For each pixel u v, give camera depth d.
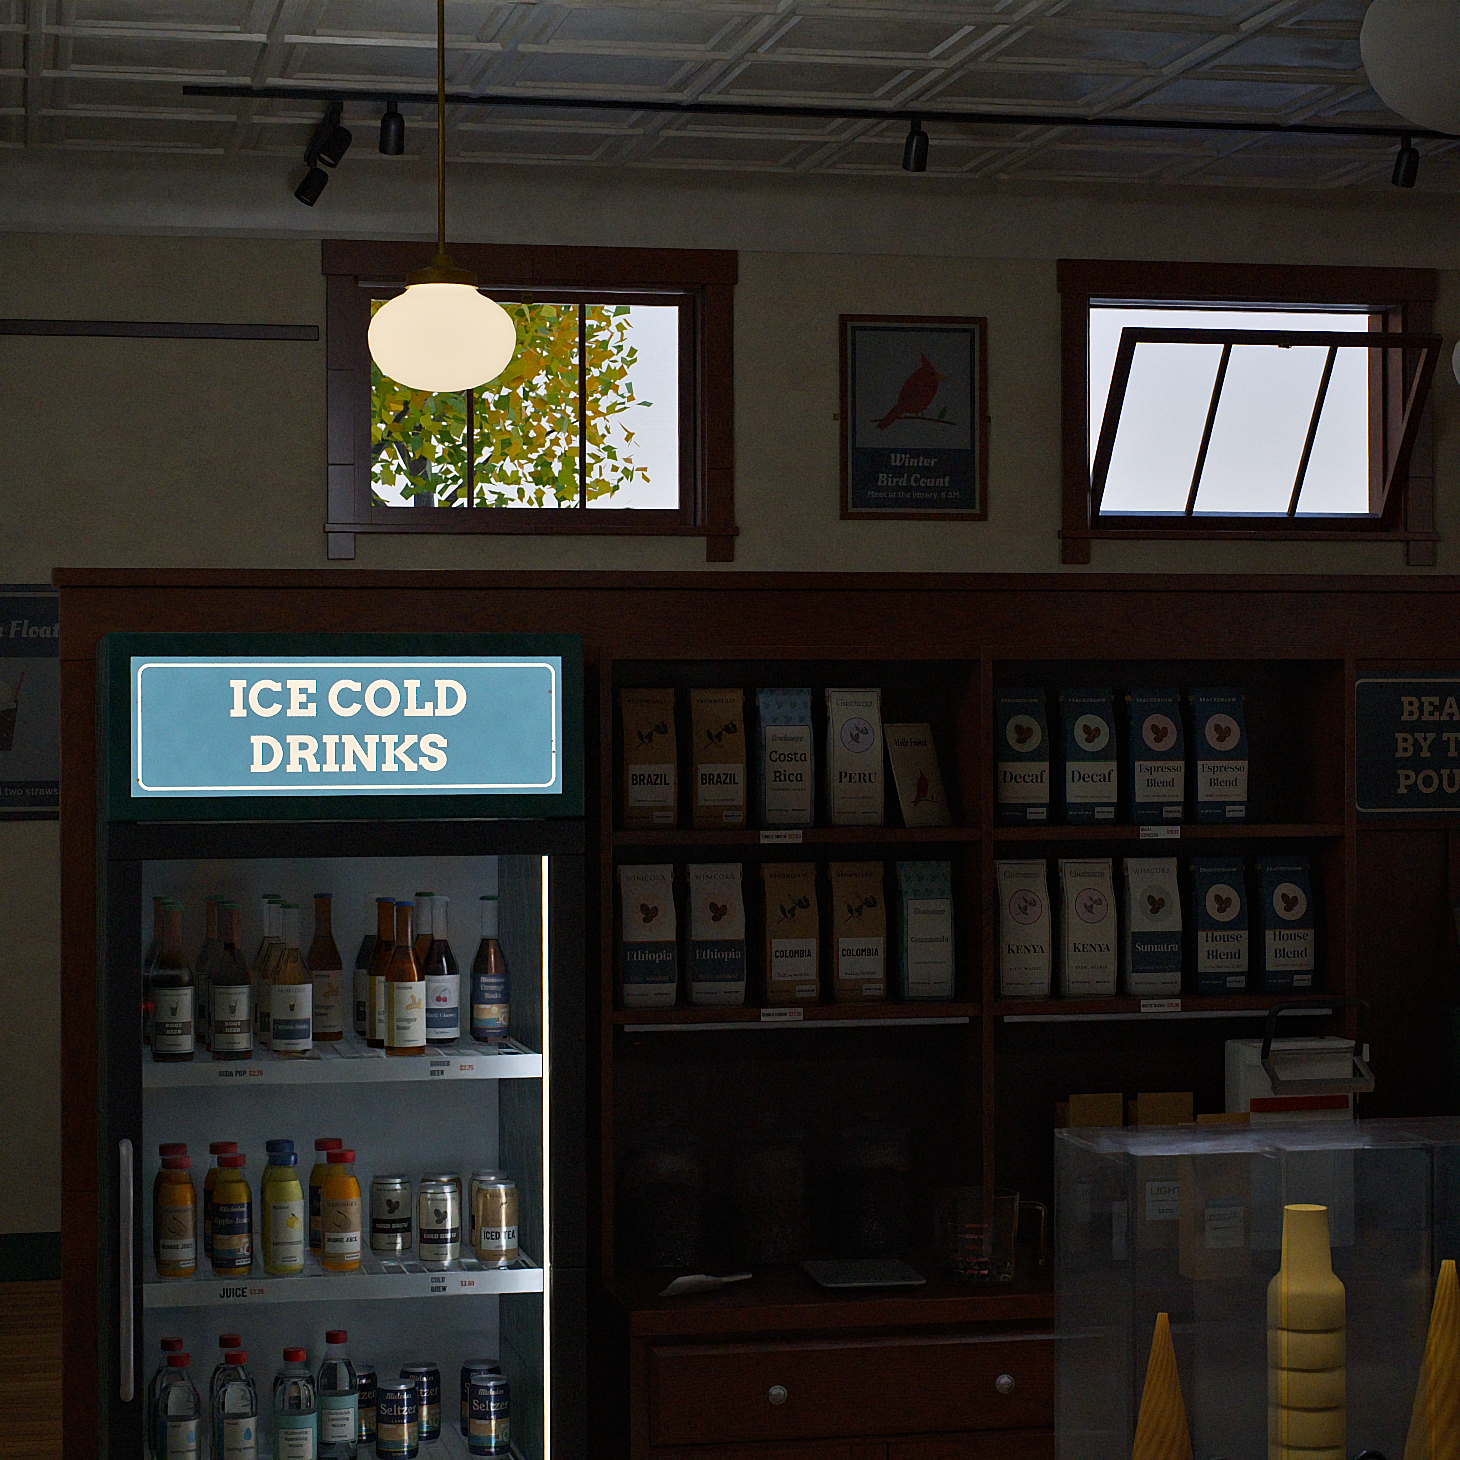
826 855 5.655
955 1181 5.680
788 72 9.319
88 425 10.711
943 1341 5.226
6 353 10.657
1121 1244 5.456
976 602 5.725
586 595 5.582
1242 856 5.714
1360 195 11.468
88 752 5.408
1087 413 11.398
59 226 10.681
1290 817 5.832
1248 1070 5.511
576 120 10.097
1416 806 5.883
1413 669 5.882
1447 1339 2.186
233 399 10.809
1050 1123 5.739
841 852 5.661
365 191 10.844
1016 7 8.478
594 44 8.897
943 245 11.302
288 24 8.582
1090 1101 5.639
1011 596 5.739
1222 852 5.806
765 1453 5.164
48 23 8.633
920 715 5.691
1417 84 4.234
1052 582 5.742
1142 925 5.648
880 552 11.267
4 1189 10.652
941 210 11.261
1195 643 5.809
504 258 10.969
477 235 10.966
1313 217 11.534
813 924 5.526
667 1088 5.597
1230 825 5.616
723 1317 5.119
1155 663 5.780
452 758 4.850
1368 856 5.890
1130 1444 5.310
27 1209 10.667
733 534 11.109
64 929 5.400
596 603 5.585
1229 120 10.011
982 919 5.520
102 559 10.720
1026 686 5.731
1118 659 5.577
